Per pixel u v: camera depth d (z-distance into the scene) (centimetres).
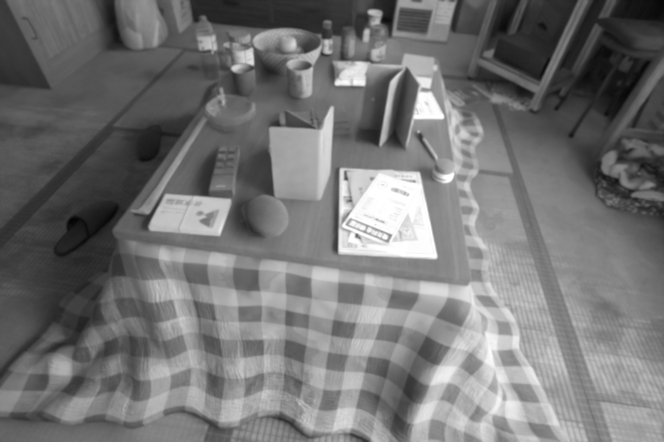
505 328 107.1
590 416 94.4
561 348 106.8
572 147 177.9
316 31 259.2
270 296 81.6
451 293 75.9
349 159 100.1
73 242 123.4
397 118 107.9
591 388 99.3
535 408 93.0
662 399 98.2
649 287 123.2
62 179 146.0
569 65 236.4
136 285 83.1
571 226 141.1
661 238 139.0
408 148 104.8
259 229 77.8
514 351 102.8
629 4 209.7
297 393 92.5
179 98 192.2
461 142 171.6
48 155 155.8
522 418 91.8
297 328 87.3
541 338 108.7
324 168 85.8
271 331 88.0
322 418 88.5
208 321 87.9
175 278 82.1
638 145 150.8
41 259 119.7
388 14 286.2
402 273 76.2
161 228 79.0
